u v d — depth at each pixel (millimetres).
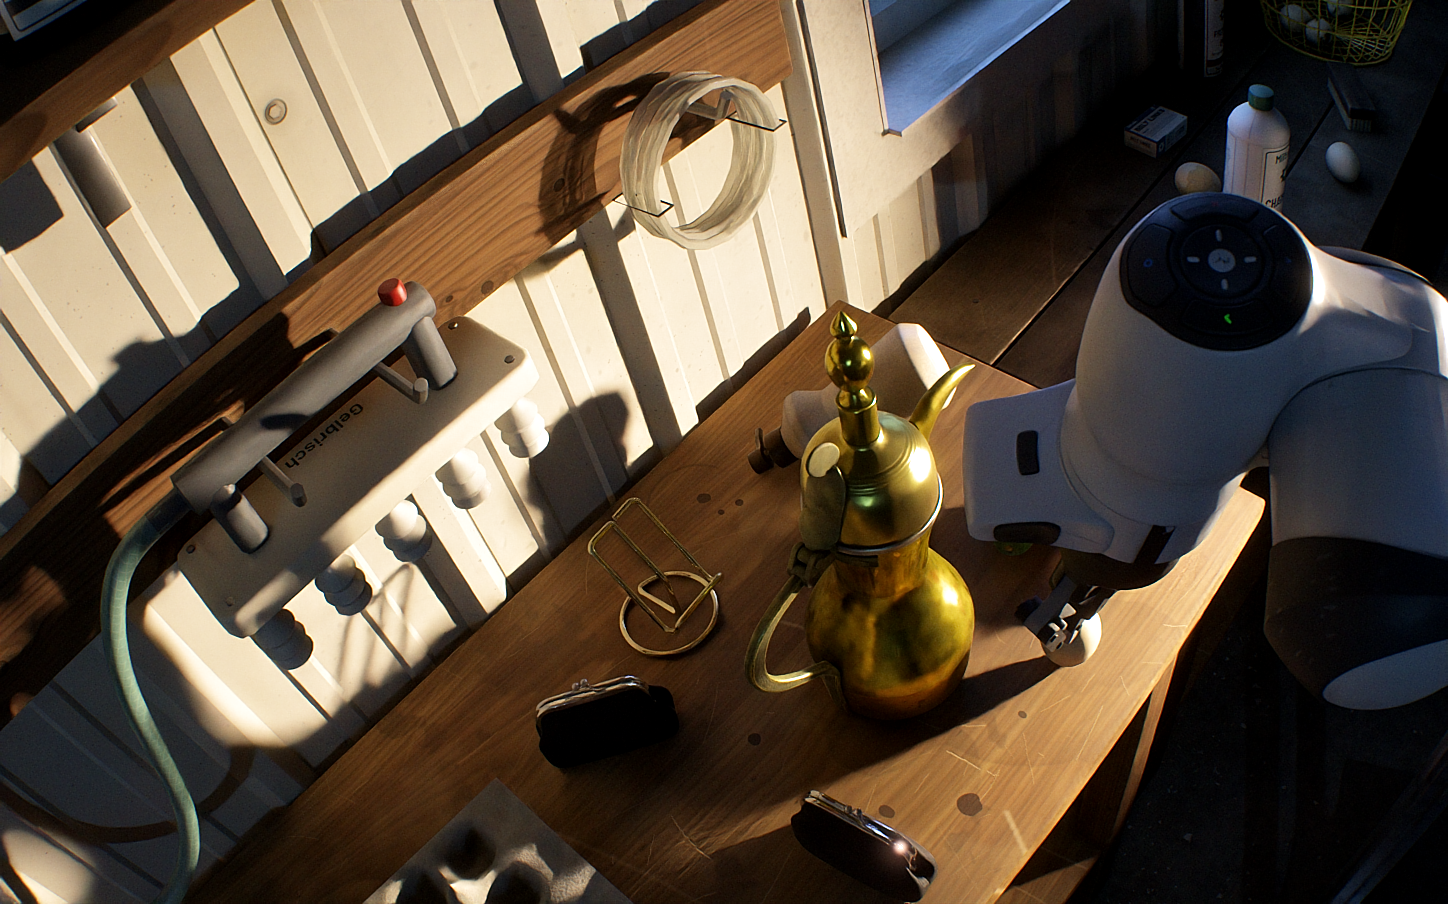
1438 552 304
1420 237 1769
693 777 735
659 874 692
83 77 324
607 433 906
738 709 763
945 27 1080
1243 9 1398
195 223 572
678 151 768
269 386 611
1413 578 305
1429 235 1748
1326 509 341
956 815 672
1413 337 342
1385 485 325
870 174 978
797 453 867
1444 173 1936
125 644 533
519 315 787
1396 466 325
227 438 536
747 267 949
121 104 504
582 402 869
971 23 1077
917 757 707
